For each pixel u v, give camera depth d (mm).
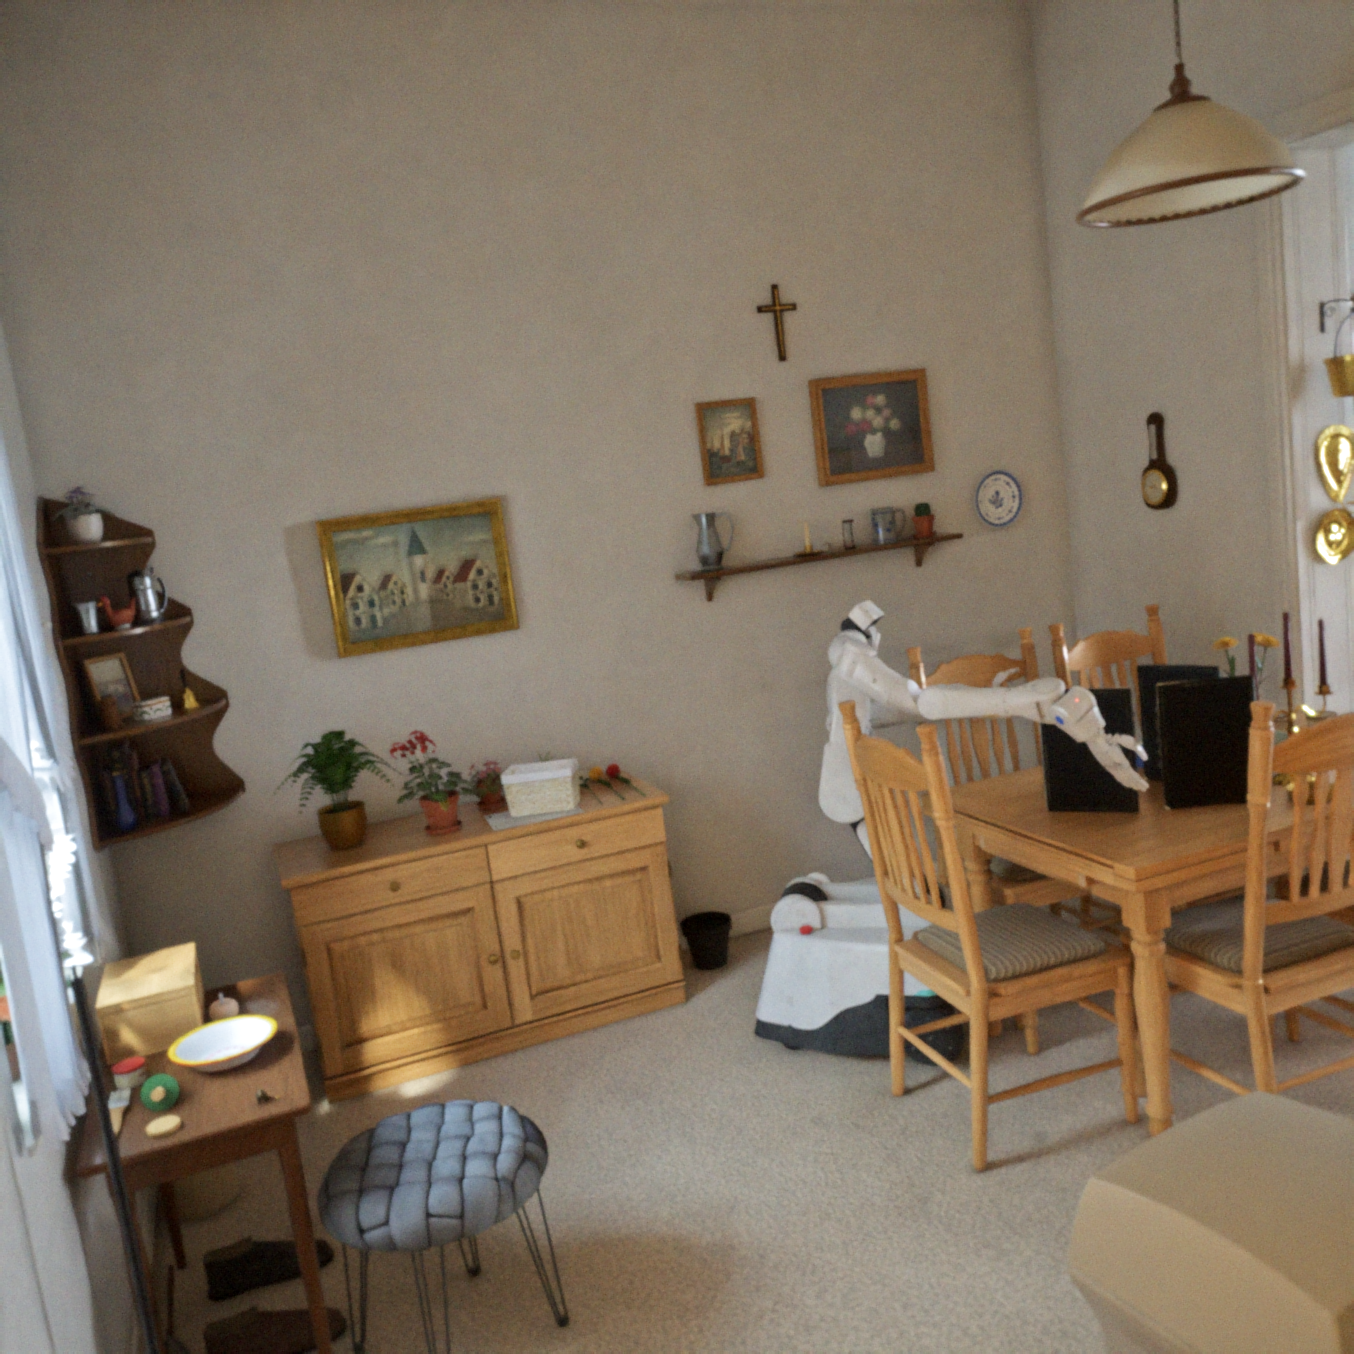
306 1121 3718
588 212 4282
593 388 4351
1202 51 4115
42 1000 2021
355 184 3996
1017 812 3358
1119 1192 1719
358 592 4097
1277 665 4260
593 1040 4016
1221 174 2967
